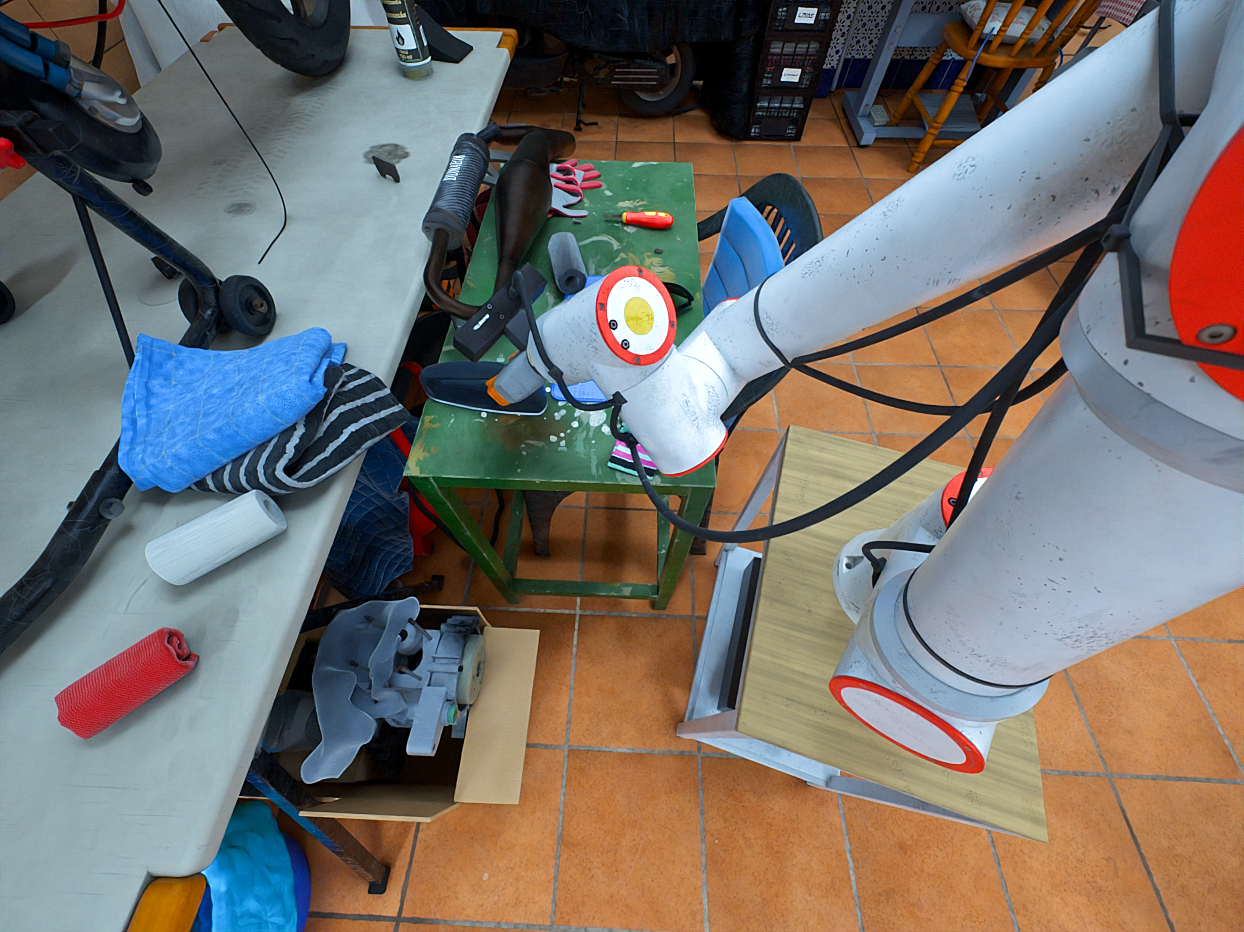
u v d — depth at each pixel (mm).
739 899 937
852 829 994
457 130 978
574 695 1123
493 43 1207
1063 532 194
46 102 511
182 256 567
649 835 988
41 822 391
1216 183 95
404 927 916
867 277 311
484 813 1007
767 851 975
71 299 714
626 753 1063
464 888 945
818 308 348
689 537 780
